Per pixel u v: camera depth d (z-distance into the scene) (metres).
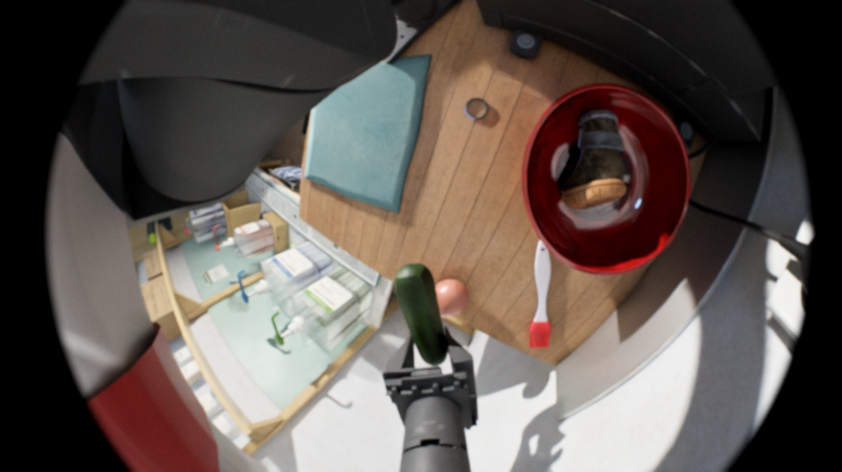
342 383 0.804
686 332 0.104
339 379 0.816
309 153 0.395
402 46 0.242
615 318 0.235
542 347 0.320
